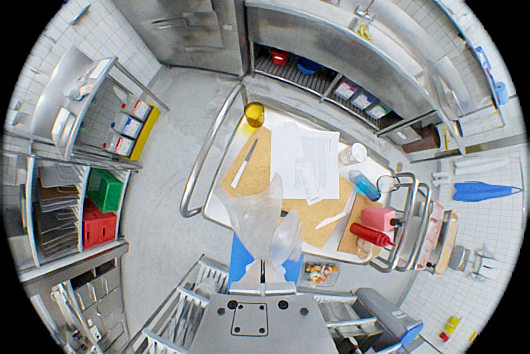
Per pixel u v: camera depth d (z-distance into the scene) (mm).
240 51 890
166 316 622
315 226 452
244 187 450
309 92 1398
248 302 68
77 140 578
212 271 1032
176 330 406
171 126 1280
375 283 1247
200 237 1206
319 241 448
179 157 1259
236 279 457
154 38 733
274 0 636
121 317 790
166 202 1213
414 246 339
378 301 884
